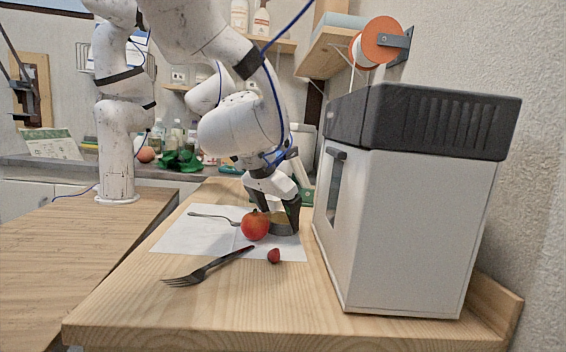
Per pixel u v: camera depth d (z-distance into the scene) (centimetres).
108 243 56.8
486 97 29.3
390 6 78.4
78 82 148.8
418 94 29.0
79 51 145.5
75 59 146.2
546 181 31.7
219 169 118.8
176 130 148.3
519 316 33.4
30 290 40.5
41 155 117.4
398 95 29.0
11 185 104.5
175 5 26.4
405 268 33.9
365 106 33.2
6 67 144.8
